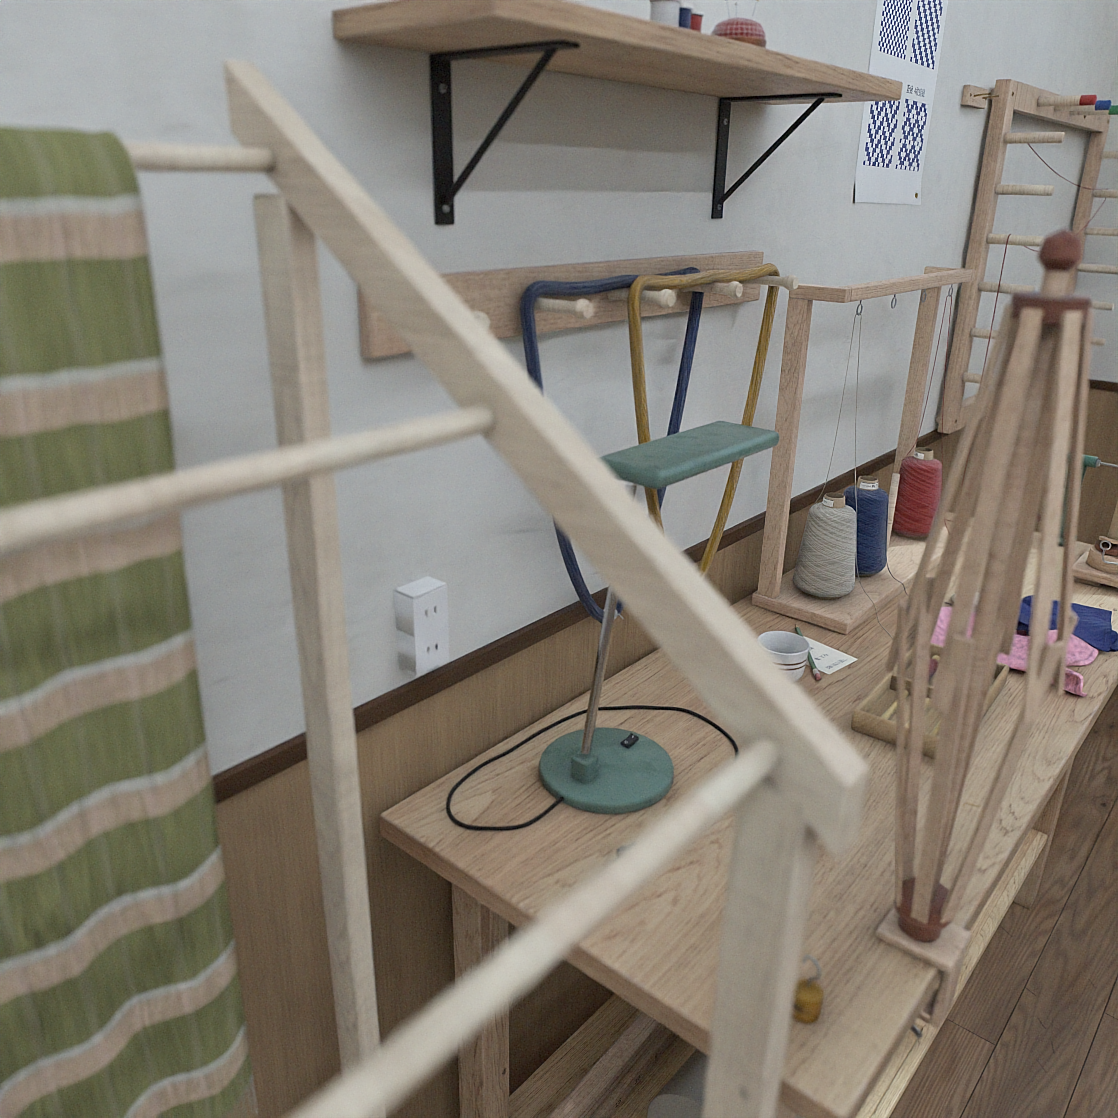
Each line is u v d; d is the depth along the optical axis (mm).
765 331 1307
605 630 1015
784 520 1474
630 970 823
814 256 1503
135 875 649
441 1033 306
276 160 603
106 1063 662
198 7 677
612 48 787
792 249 1442
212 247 733
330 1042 1090
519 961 334
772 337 1465
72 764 591
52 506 363
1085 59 2348
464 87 881
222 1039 737
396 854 1094
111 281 529
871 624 1490
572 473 509
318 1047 1076
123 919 655
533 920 885
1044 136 1865
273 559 854
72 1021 631
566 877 933
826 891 920
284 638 887
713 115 1195
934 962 829
